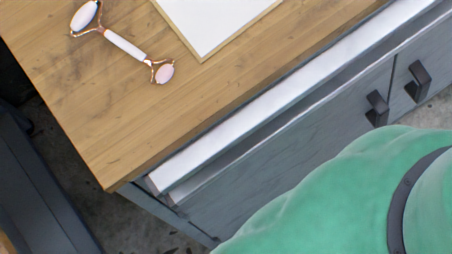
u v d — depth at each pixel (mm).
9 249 1120
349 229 709
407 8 1154
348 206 718
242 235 750
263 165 1505
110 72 1089
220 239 1851
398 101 1765
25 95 2045
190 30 1091
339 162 749
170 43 1093
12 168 1866
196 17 1094
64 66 1093
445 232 608
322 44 1106
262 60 1086
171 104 1080
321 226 718
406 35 1252
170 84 1084
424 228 641
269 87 1138
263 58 1086
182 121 1076
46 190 1855
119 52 1093
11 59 1862
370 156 744
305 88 1141
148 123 1077
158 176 1128
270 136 1235
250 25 1090
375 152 747
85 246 1833
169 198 1224
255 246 728
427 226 635
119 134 1076
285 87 1142
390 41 1252
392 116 1867
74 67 1092
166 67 1071
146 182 1126
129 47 1078
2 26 1104
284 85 1142
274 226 739
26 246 1505
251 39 1090
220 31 1090
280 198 777
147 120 1078
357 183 725
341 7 1094
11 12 1107
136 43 1094
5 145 1874
